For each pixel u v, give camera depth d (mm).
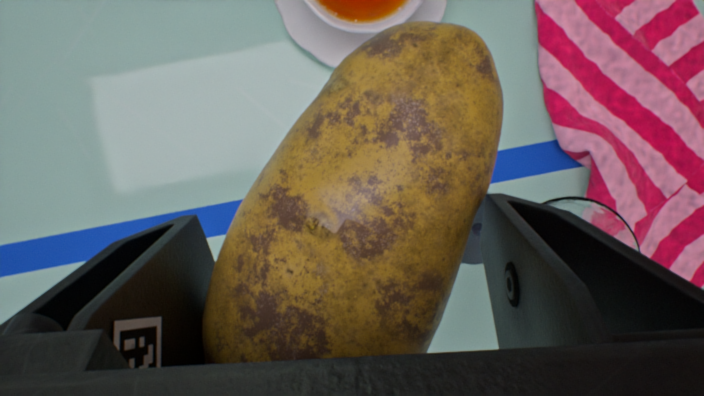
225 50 396
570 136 383
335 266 79
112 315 64
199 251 96
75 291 79
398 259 79
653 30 399
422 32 85
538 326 67
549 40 386
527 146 407
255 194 88
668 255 414
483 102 83
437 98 80
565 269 60
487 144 84
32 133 398
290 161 83
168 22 393
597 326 52
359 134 79
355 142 79
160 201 405
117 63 395
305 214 79
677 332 61
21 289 408
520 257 74
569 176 410
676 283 67
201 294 96
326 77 399
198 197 405
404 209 78
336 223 78
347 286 79
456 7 397
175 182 404
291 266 81
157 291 77
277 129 402
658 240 413
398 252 78
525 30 400
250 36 396
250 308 83
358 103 81
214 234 408
